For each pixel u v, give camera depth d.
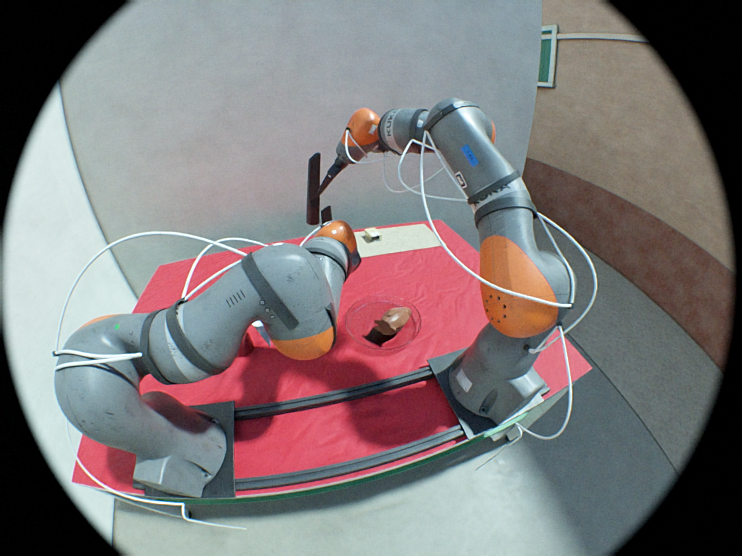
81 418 0.212
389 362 0.822
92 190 1.066
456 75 1.358
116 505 0.702
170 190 1.302
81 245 1.026
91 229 1.126
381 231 1.563
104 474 0.400
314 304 0.398
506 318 0.428
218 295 0.348
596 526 0.652
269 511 0.915
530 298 0.396
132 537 0.595
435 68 1.307
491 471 1.059
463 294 1.090
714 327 1.174
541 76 2.728
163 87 0.940
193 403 0.665
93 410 0.228
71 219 0.929
